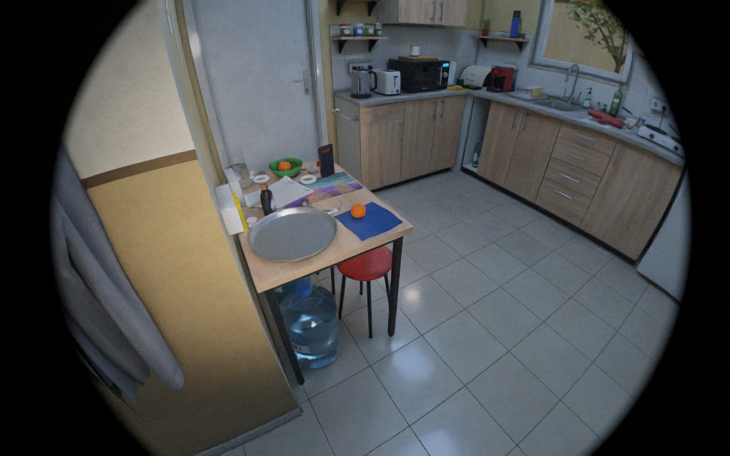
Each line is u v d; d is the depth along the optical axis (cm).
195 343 68.2
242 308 70.7
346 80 248.7
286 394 103.3
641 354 131.3
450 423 114.0
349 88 254.1
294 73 228.9
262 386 92.7
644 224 172.0
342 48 227.1
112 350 42.1
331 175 142.8
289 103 239.8
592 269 189.2
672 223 150.5
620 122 180.2
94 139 37.4
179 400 75.2
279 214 112.1
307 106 249.4
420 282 182.4
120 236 46.7
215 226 56.2
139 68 36.5
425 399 123.1
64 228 30.2
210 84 200.4
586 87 223.0
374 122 232.4
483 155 281.8
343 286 143.9
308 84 239.2
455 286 179.5
